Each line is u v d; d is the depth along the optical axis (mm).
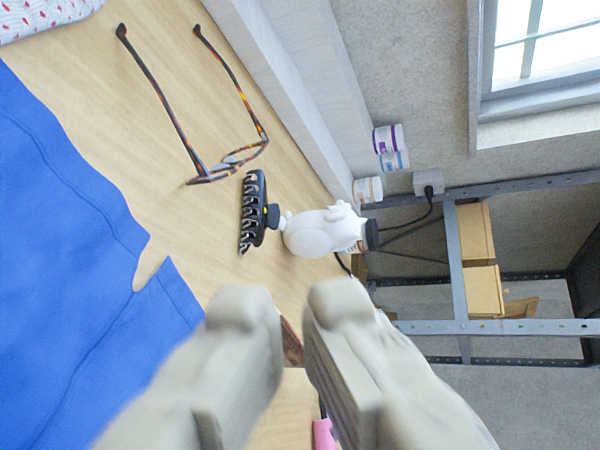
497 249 1516
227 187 446
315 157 708
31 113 235
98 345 257
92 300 259
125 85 316
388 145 807
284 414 521
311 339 101
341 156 818
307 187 703
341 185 798
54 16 250
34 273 226
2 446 202
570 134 854
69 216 250
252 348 92
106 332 262
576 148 898
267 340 99
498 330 901
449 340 2319
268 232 534
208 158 416
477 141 932
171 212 352
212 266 402
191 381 84
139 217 315
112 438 70
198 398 76
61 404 231
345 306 95
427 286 2074
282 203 589
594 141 871
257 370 93
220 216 426
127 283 284
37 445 217
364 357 84
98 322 258
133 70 326
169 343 326
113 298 269
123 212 292
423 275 1893
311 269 677
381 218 1315
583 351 1537
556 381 2044
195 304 366
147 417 74
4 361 203
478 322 924
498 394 2121
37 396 215
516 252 1534
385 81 742
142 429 72
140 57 336
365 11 609
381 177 900
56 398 226
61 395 230
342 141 781
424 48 667
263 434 463
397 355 86
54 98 256
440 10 600
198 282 378
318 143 675
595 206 1149
